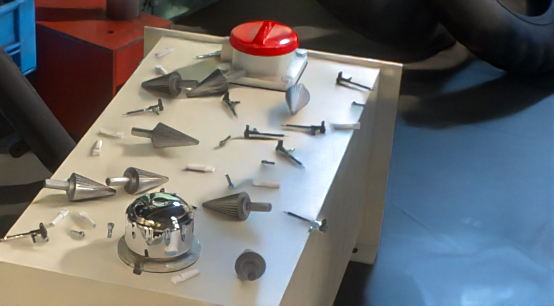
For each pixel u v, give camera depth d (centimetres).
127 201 138.6
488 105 216.4
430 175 196.9
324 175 143.6
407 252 179.5
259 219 135.9
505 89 221.5
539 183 195.4
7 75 175.7
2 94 177.0
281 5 249.8
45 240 131.5
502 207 189.5
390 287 172.5
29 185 193.3
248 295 124.7
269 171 144.1
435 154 202.3
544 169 198.9
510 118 212.7
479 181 195.7
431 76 225.1
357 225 174.3
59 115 206.5
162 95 159.1
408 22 218.6
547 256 179.0
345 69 165.7
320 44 235.3
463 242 181.7
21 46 195.2
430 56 231.9
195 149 148.1
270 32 161.8
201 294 124.8
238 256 126.4
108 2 201.6
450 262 177.5
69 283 126.5
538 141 206.3
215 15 245.5
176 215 126.6
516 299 170.2
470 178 196.4
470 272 175.6
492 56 215.5
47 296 128.3
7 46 193.2
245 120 154.0
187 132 151.4
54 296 128.0
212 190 140.7
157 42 174.5
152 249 127.1
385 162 173.1
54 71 202.9
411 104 216.2
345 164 150.8
